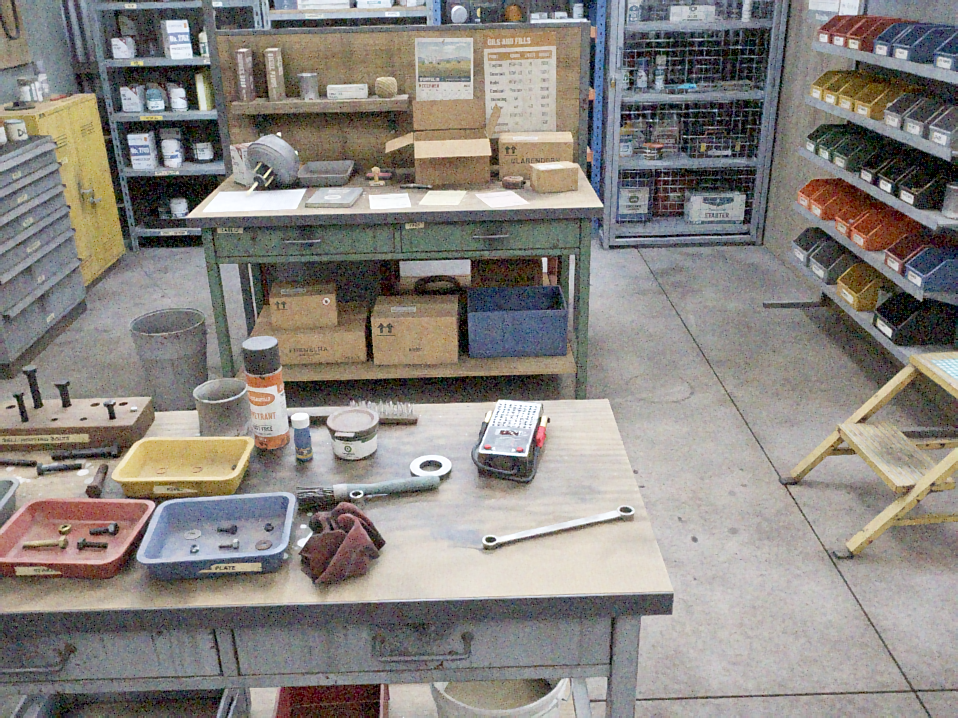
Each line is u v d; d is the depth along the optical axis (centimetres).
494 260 437.0
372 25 546.9
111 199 536.2
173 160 559.2
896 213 368.0
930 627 238.5
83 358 417.1
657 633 238.6
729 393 368.9
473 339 355.0
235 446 157.1
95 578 128.4
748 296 473.7
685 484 305.9
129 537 131.1
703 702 216.2
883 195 339.4
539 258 438.3
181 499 139.3
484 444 153.5
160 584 127.2
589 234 324.6
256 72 367.8
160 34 575.9
